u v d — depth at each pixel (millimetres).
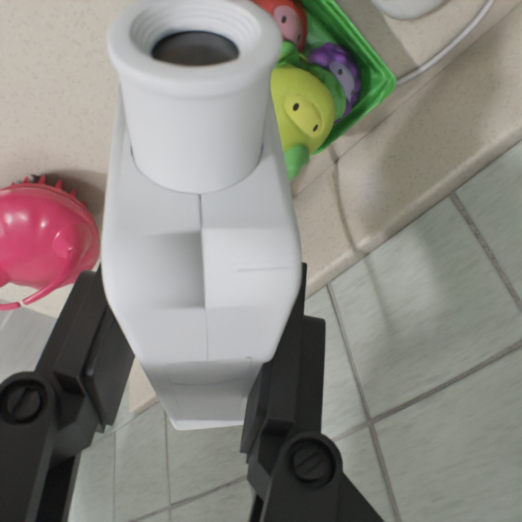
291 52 226
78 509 483
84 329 79
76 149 308
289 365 82
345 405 274
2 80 258
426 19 274
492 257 239
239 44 50
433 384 236
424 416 232
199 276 54
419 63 299
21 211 276
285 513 67
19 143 295
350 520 72
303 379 89
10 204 274
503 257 232
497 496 187
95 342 79
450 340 238
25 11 231
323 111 217
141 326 61
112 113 293
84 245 296
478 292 236
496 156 258
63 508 79
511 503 182
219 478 330
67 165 317
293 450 76
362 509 74
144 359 74
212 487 332
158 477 389
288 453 75
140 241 53
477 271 241
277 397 77
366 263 307
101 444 497
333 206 338
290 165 213
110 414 93
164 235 54
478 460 201
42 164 312
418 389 241
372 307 288
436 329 247
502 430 198
